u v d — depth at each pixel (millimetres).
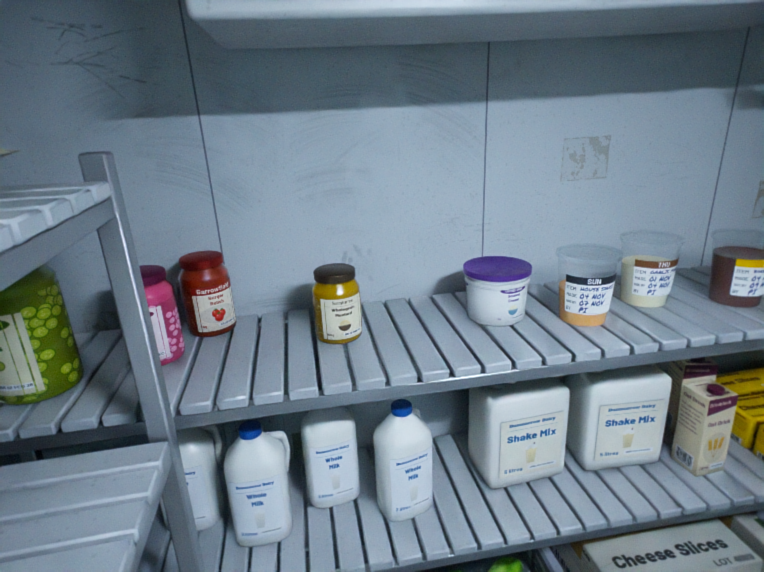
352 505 1110
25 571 521
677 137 1200
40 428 759
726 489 1115
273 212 1091
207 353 951
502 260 1057
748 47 1157
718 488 1127
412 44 1027
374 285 1190
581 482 1150
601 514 1062
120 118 980
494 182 1157
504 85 1087
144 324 656
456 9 643
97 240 1047
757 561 1213
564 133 1147
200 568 812
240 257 1111
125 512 587
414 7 633
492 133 1118
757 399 1276
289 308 1171
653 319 1019
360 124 1061
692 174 1239
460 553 1000
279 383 836
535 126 1130
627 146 1185
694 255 1320
